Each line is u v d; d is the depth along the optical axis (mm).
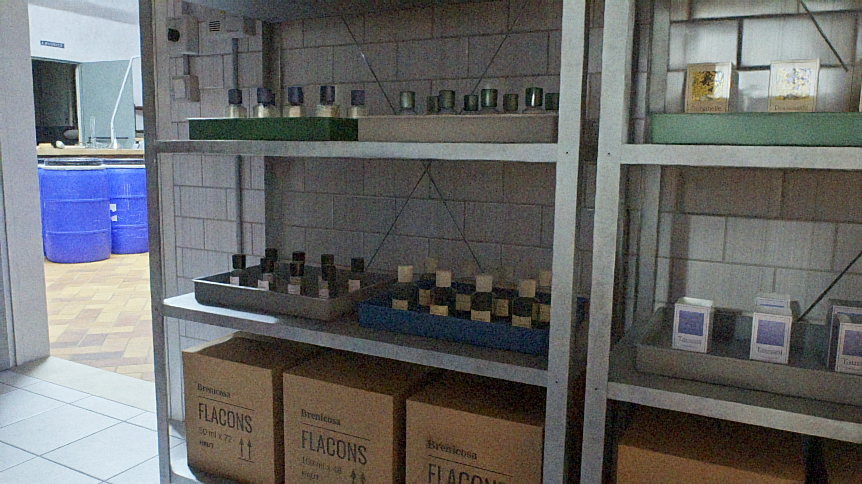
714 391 1021
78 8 9282
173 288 2162
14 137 2665
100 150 6316
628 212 1462
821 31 1235
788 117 958
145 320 3493
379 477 1347
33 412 2270
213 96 1990
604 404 1067
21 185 2706
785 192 1312
